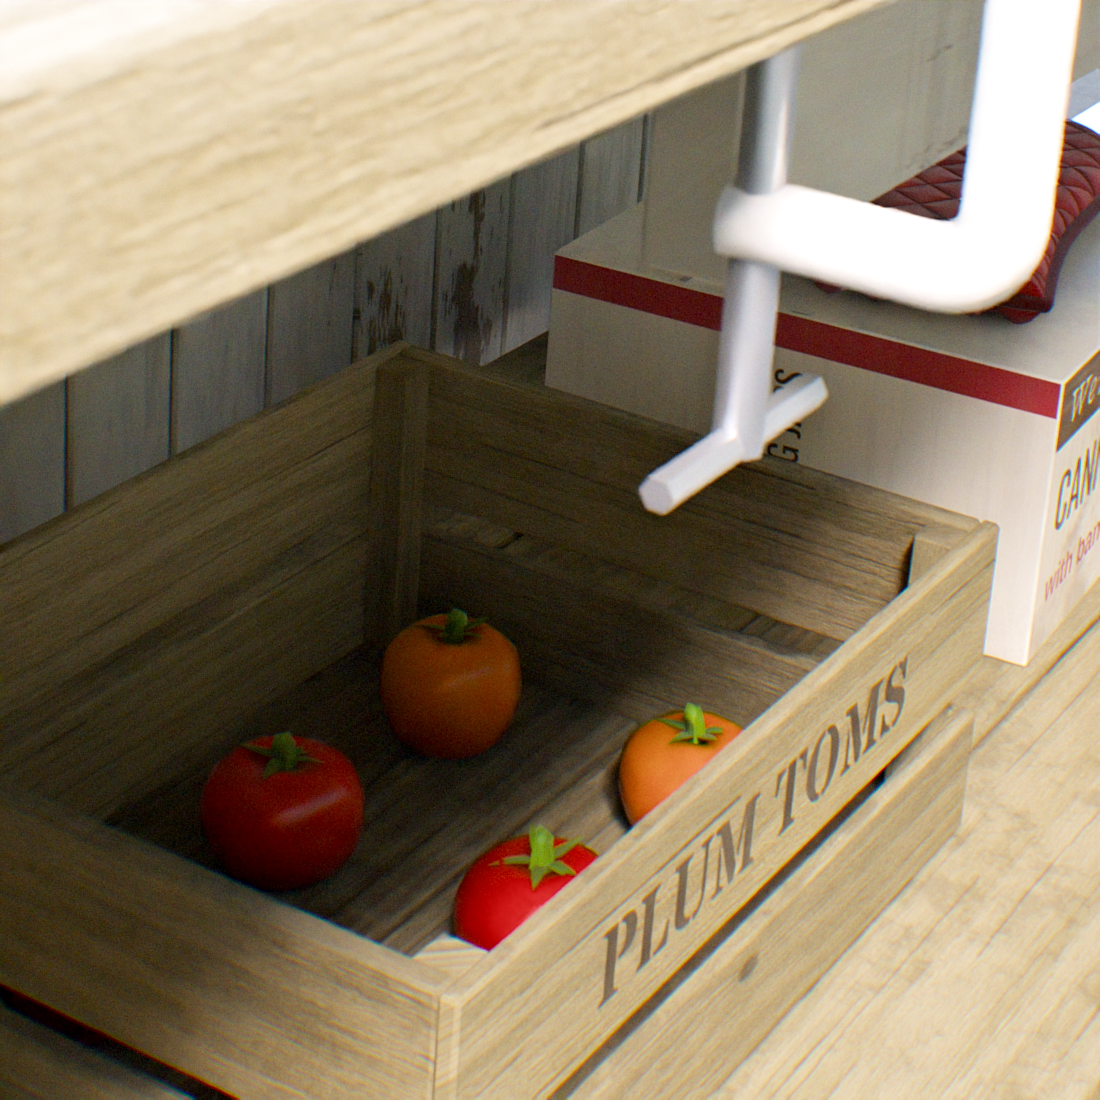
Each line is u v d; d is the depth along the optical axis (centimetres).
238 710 120.7
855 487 114.9
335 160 31.7
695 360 136.4
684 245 58.5
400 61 32.4
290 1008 83.7
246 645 120.1
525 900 101.4
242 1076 85.6
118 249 28.6
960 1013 105.8
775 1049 103.0
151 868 85.5
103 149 28.0
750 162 48.3
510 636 126.2
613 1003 89.5
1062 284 139.3
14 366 27.5
